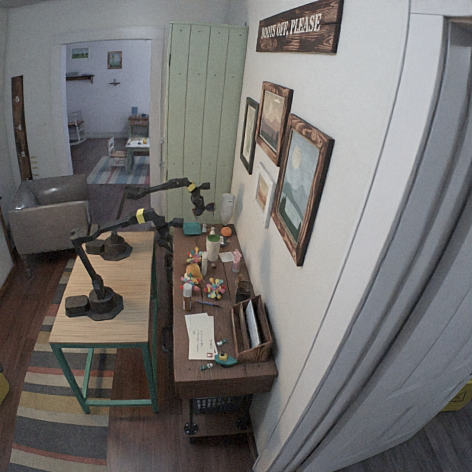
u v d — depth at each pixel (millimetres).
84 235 1206
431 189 494
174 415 1732
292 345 1048
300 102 970
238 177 2001
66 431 1490
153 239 2036
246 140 1728
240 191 1938
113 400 1621
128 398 1782
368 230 602
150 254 1891
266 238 1375
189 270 1560
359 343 715
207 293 1537
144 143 4761
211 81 1829
